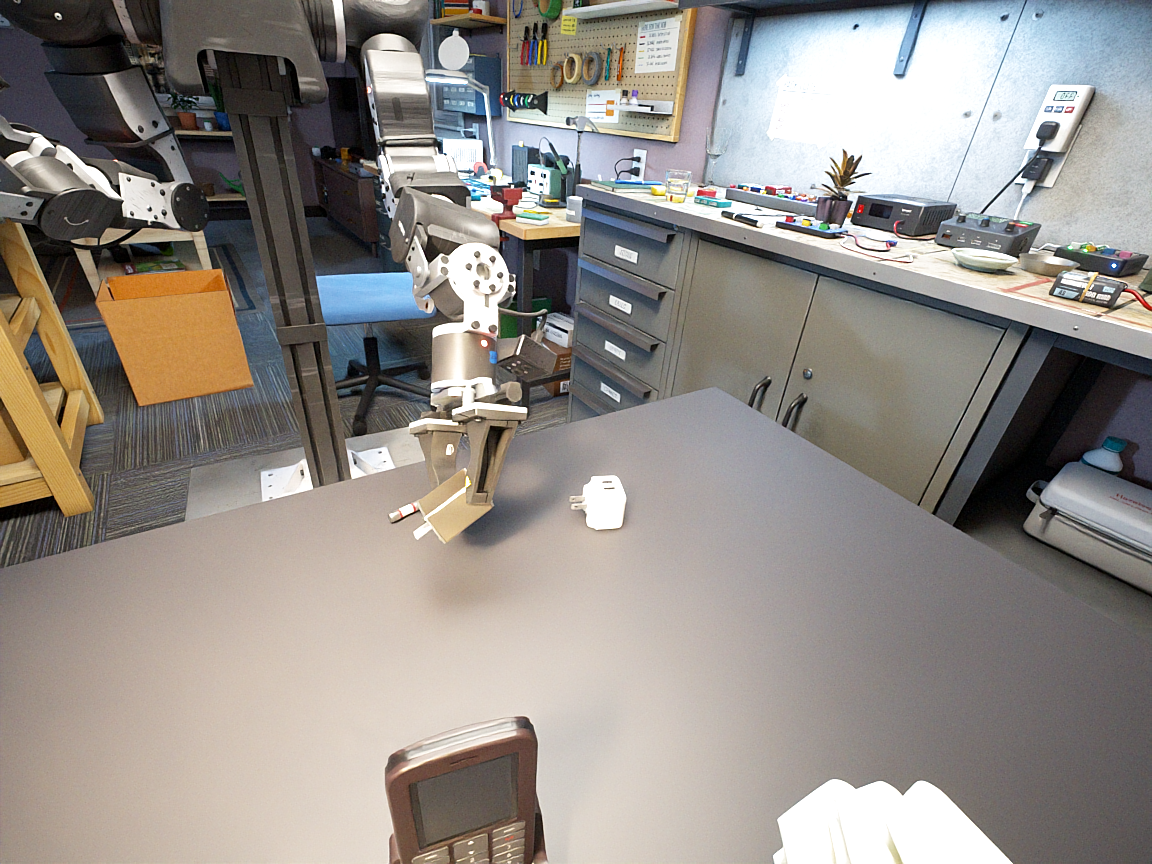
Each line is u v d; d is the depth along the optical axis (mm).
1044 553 940
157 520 1513
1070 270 898
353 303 1817
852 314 998
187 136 4119
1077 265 891
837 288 1010
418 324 2943
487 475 431
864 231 1181
